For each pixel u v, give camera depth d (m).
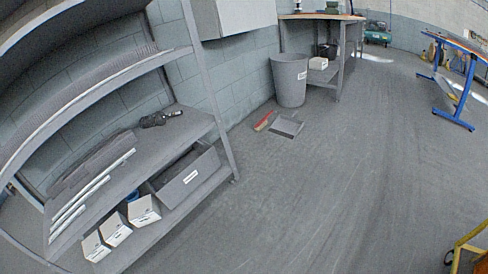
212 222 0.888
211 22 0.810
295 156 1.175
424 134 1.025
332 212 0.803
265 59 1.610
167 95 0.992
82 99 0.338
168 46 0.874
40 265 0.455
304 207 0.867
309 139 1.282
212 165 0.960
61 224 0.388
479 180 0.444
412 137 1.044
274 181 1.045
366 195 0.819
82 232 0.391
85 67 0.562
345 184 0.916
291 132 1.378
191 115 0.853
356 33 1.854
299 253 0.677
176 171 1.033
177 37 0.892
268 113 1.532
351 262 0.568
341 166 1.025
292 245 0.717
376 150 1.052
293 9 1.685
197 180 0.903
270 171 1.113
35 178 0.435
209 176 0.970
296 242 0.725
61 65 0.455
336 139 1.226
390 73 2.126
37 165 0.446
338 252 0.628
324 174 1.008
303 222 0.801
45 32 0.207
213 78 1.222
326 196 0.888
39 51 0.278
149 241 0.678
